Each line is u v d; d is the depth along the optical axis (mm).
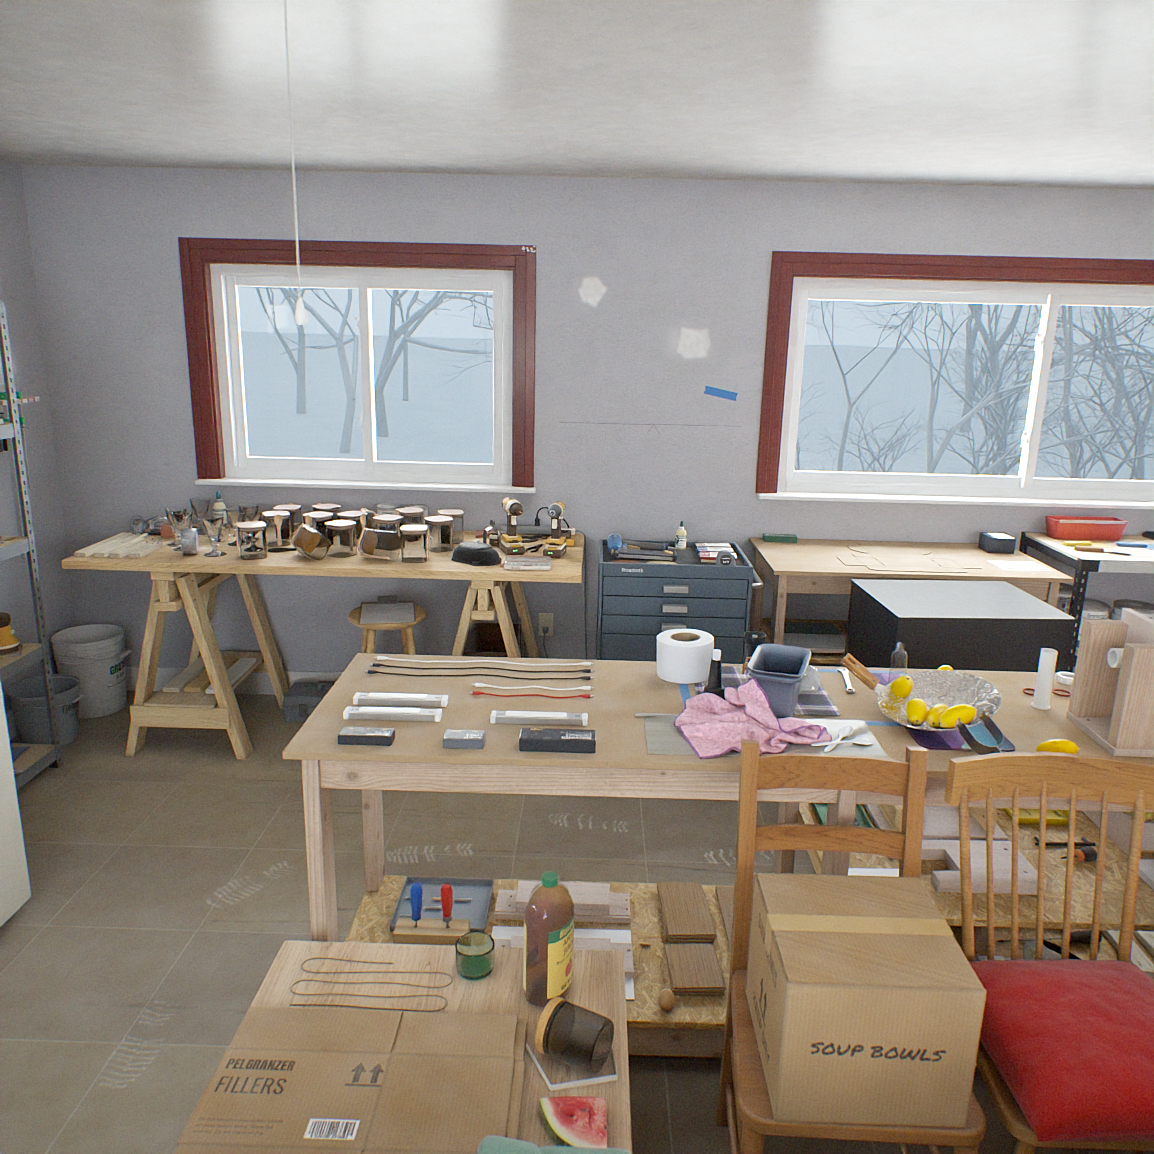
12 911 2743
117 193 4011
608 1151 1118
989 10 1888
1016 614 3108
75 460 4307
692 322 4105
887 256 4004
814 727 2124
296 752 2015
